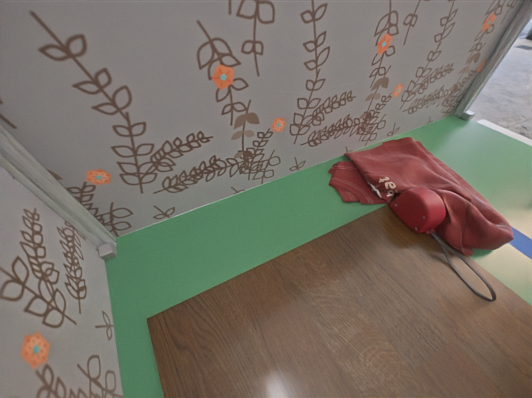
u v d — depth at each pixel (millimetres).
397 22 353
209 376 263
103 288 321
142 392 257
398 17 347
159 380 264
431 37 406
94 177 303
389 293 321
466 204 352
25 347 171
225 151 371
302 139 433
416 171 454
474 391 252
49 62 212
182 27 238
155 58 246
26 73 210
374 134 531
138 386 261
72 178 292
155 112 283
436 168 480
